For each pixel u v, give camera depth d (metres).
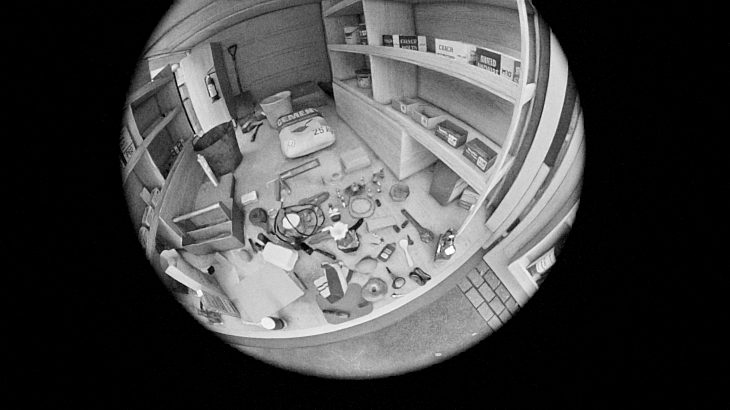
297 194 0.902
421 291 0.440
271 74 2.077
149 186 0.484
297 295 0.469
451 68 0.388
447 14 0.513
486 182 0.398
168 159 0.841
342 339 0.384
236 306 0.370
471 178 0.448
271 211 0.819
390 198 0.820
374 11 0.625
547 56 0.195
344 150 1.158
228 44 1.560
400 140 0.762
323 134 1.112
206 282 0.341
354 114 1.189
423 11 0.621
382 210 0.773
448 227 0.636
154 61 1.346
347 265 0.579
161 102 0.736
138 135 0.350
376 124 0.932
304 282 0.521
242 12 1.062
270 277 0.526
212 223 0.733
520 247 0.340
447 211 0.702
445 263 0.509
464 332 0.414
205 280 0.345
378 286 0.476
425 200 0.776
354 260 0.595
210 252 0.561
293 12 1.704
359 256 0.607
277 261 0.533
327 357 0.436
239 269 0.536
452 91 0.721
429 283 0.459
